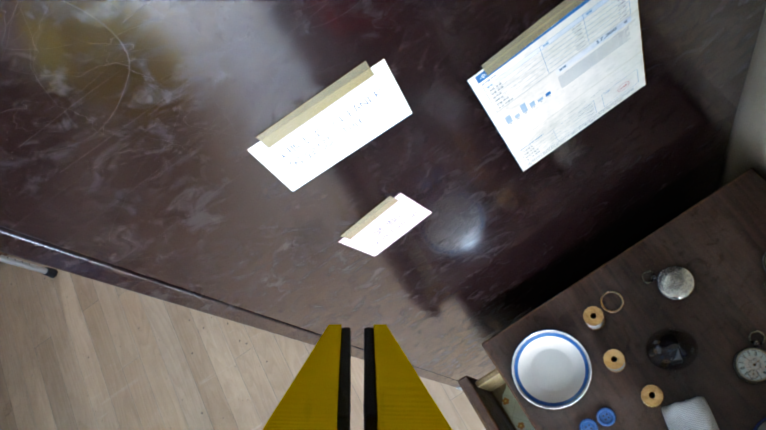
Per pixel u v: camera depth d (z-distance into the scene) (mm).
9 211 388
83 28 317
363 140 505
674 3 570
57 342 2331
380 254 686
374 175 555
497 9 458
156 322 2212
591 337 944
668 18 585
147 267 501
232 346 2084
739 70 763
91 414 2187
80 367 2262
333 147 494
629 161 826
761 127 864
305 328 747
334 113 462
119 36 330
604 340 937
